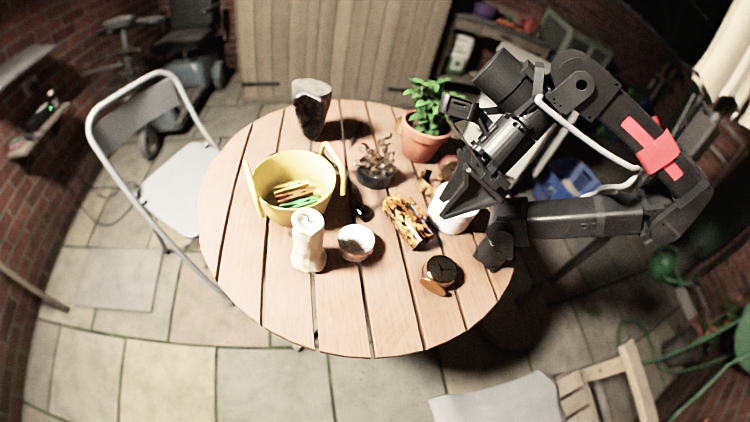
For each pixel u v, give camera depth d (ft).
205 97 6.471
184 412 2.258
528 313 3.691
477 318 1.393
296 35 5.419
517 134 0.968
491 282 1.578
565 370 3.343
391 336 1.268
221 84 6.575
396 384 3.057
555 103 0.836
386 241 1.634
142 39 4.939
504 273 1.617
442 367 3.280
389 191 1.909
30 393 1.343
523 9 7.052
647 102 8.251
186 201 2.539
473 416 1.725
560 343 3.659
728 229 3.325
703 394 1.763
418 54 6.261
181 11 5.070
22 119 1.885
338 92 6.832
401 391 3.003
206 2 5.138
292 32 5.341
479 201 1.065
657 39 7.347
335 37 5.633
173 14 5.045
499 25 6.281
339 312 1.307
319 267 1.388
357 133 2.243
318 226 1.180
